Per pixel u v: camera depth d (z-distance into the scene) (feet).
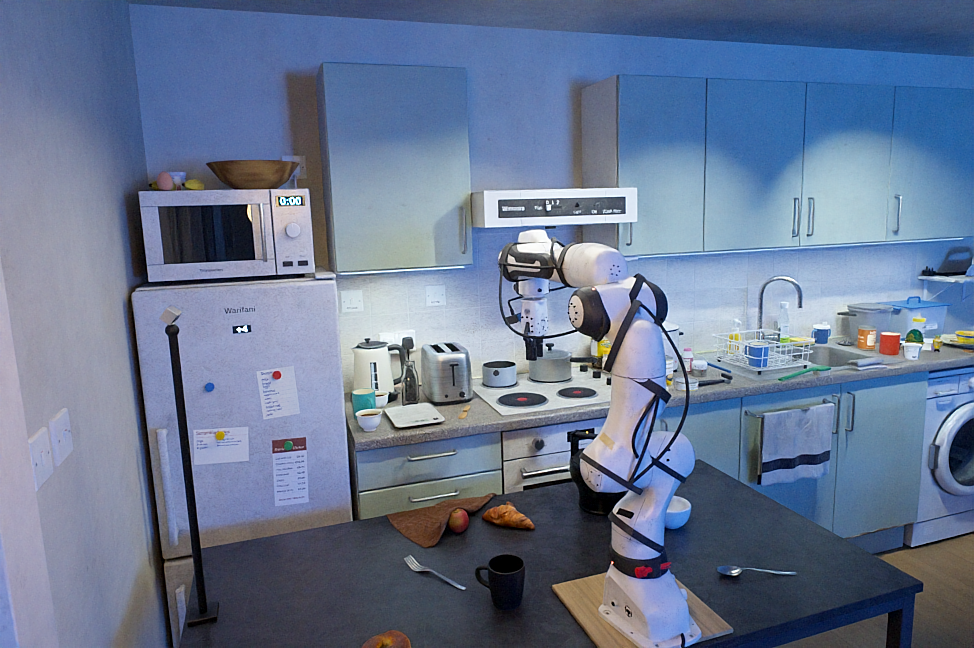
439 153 7.467
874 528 9.386
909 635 4.949
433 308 8.765
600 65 9.059
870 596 4.716
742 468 8.451
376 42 8.070
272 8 7.494
